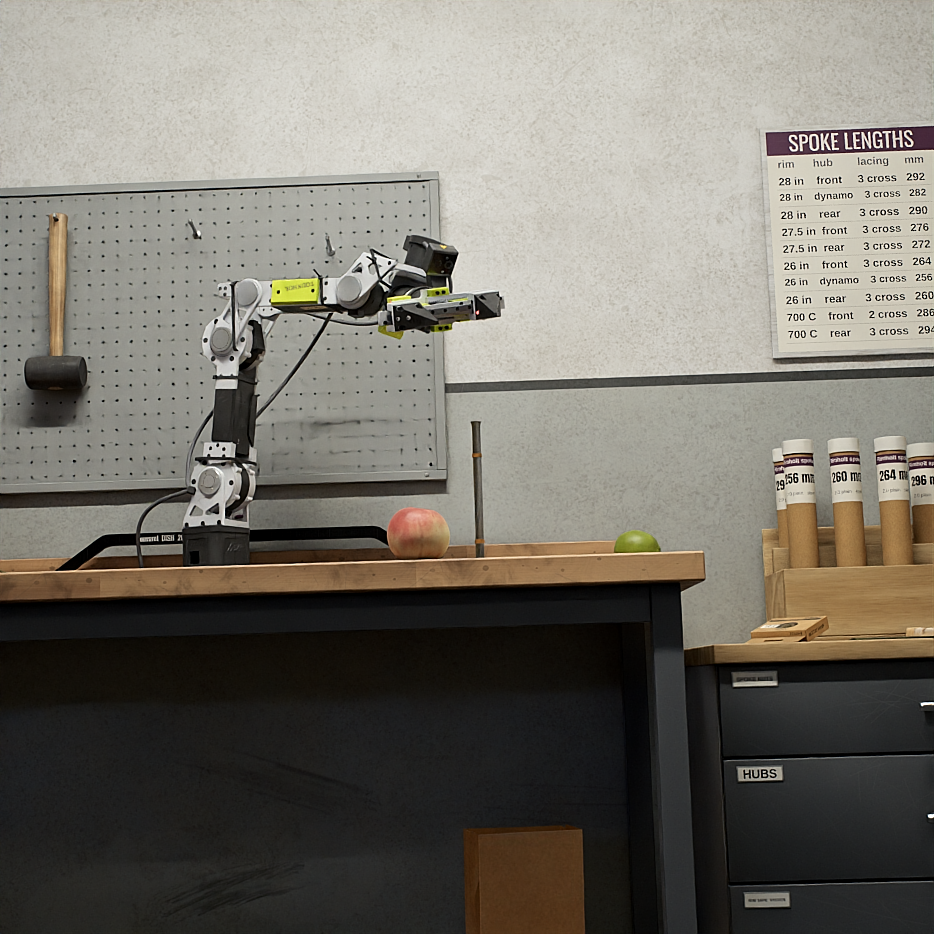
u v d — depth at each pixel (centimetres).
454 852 254.7
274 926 254.1
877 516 260.1
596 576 198.1
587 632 259.0
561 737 256.8
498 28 274.5
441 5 275.4
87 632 202.9
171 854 256.3
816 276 265.1
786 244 266.1
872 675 210.9
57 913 255.6
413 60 274.2
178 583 199.8
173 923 254.7
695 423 263.3
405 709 258.3
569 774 255.9
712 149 270.0
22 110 275.4
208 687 259.9
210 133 273.6
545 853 220.9
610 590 201.3
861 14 272.5
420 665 259.2
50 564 261.6
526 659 258.7
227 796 257.3
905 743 209.4
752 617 258.4
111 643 261.5
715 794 217.1
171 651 261.0
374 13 275.7
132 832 257.0
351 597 202.3
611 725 256.7
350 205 269.2
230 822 256.7
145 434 264.8
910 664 210.9
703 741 228.3
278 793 257.1
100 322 267.8
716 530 260.7
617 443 263.3
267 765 257.8
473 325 267.1
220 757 258.2
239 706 259.3
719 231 267.9
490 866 218.9
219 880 255.4
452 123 272.3
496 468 263.4
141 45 276.3
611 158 270.4
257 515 263.7
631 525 261.3
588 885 253.3
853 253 265.5
